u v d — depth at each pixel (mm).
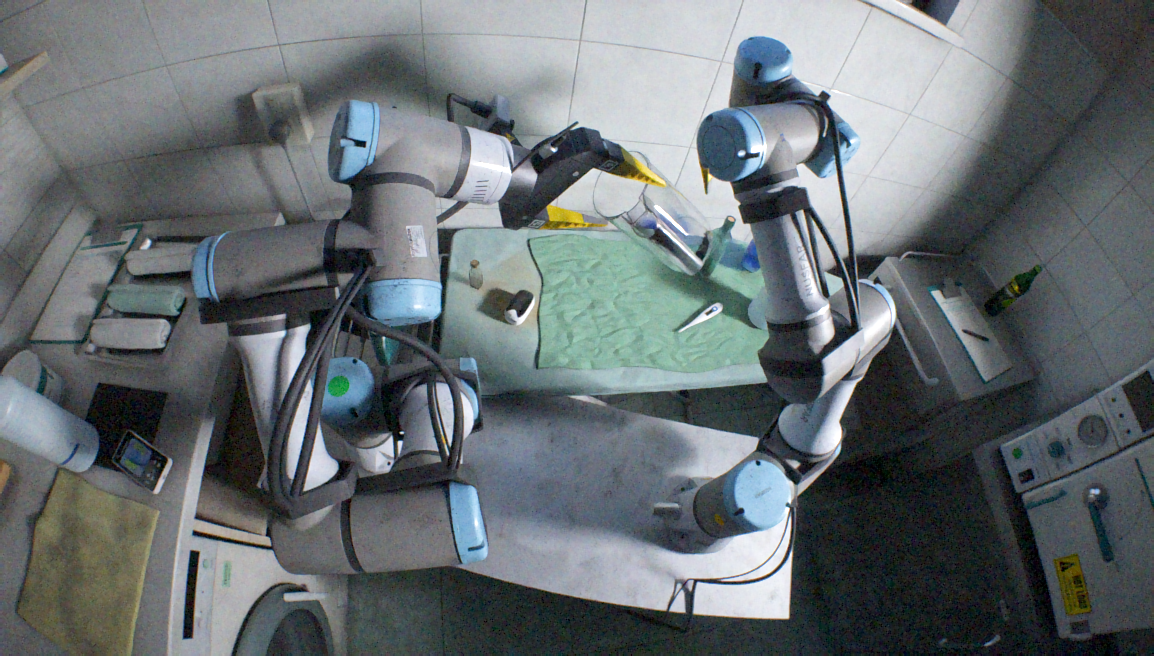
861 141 800
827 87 690
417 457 330
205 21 436
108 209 651
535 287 777
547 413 692
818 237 1069
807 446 480
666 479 652
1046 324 873
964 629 581
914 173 885
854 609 947
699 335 766
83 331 488
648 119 737
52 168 493
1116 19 433
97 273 563
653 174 444
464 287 753
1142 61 458
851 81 676
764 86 387
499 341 699
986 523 615
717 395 1657
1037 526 503
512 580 527
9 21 252
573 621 1099
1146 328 544
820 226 326
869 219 1023
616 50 620
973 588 598
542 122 721
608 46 614
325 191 771
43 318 469
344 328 1189
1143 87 476
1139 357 560
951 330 912
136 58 431
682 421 1569
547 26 576
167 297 531
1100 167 658
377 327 250
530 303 721
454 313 717
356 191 260
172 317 557
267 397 240
